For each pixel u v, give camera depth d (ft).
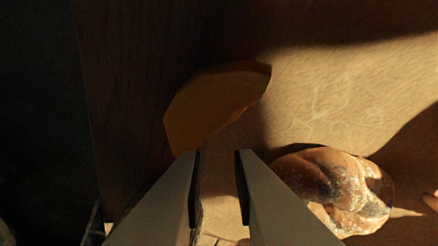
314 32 0.423
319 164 0.527
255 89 0.447
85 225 7.493
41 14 3.485
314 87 0.485
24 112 4.818
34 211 7.442
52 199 6.836
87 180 5.918
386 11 0.385
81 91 4.224
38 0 3.372
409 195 0.614
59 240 8.534
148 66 0.526
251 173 0.262
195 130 0.540
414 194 0.609
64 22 3.490
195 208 0.233
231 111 0.489
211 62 0.493
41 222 7.848
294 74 0.476
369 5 0.384
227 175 0.695
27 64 4.076
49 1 3.347
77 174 5.839
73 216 7.262
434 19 0.384
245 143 0.608
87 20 0.486
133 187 0.819
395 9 0.382
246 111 0.547
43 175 6.142
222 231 0.885
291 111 0.527
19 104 4.701
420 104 0.467
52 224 7.835
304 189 0.537
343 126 0.527
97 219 5.610
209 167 0.688
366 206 0.550
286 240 0.167
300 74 0.473
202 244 0.977
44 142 5.305
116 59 0.529
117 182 0.818
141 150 0.697
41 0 3.363
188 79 0.492
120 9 0.461
